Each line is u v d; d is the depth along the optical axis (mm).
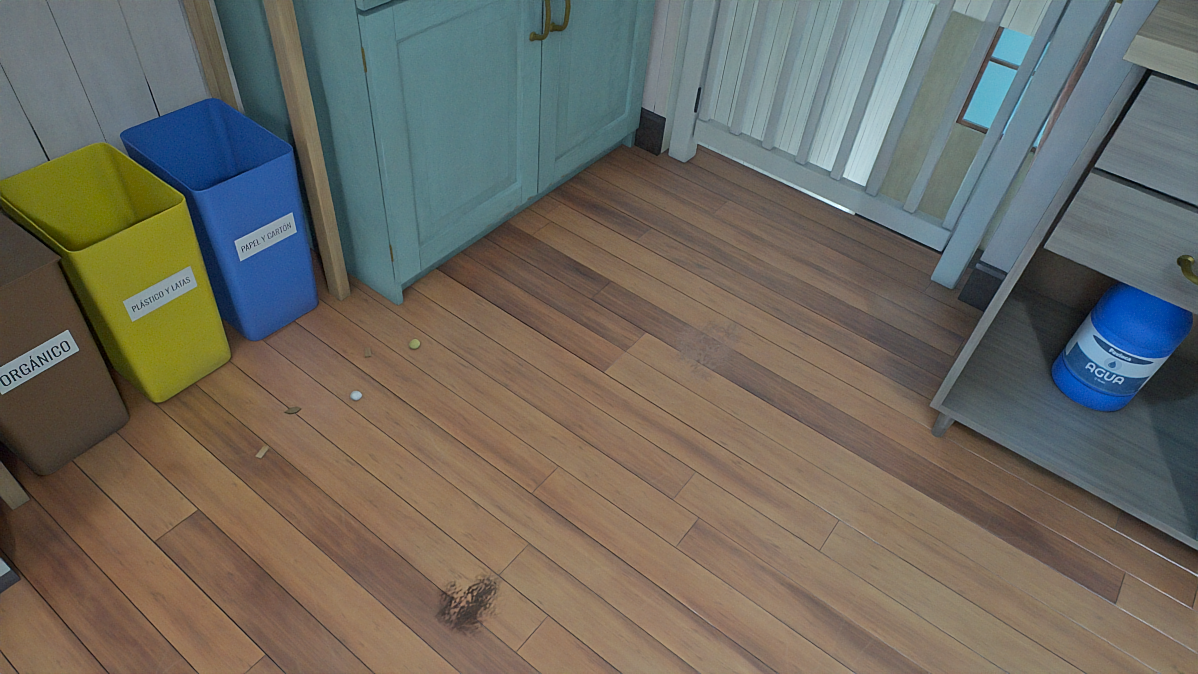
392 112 1452
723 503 1485
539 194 2089
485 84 1626
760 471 1543
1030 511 1526
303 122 1456
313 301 1739
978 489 1552
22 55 1339
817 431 1624
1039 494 1555
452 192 1713
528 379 1662
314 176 1541
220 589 1298
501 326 1764
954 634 1339
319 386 1607
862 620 1344
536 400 1624
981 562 1440
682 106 2166
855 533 1462
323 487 1445
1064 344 1687
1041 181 1691
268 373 1621
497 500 1454
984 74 5435
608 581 1359
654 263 1954
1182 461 1487
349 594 1308
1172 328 1400
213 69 1556
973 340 1419
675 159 2283
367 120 1454
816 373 1737
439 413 1582
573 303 1833
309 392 1594
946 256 1927
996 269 1854
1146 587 1429
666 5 2020
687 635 1303
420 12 1389
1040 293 1800
